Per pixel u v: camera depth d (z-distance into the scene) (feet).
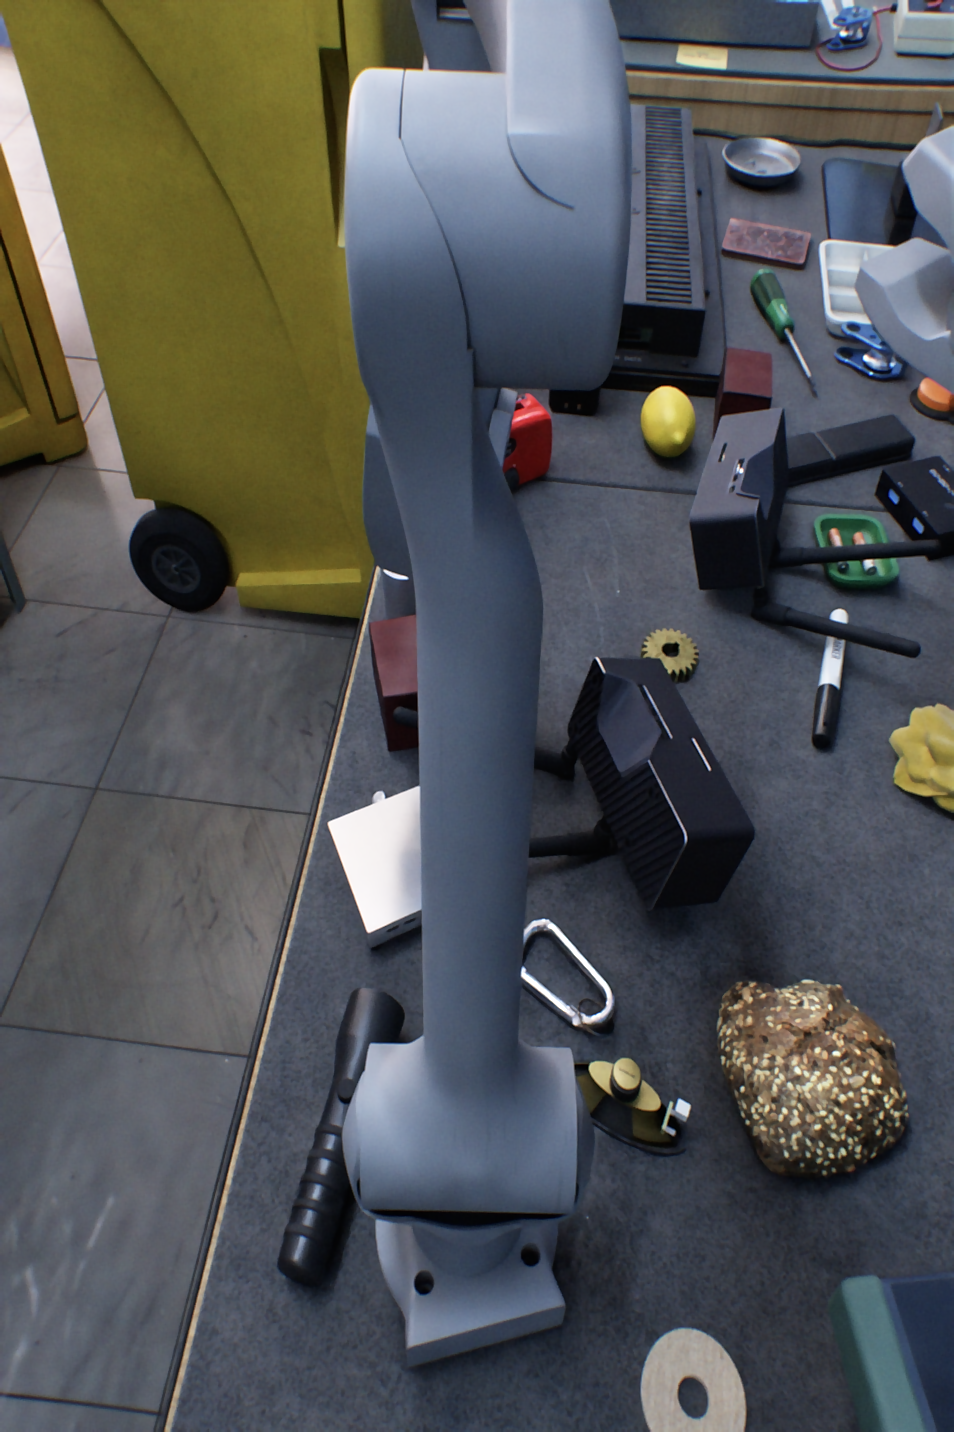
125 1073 4.851
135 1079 4.835
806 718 2.642
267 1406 1.683
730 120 5.000
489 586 1.001
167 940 5.288
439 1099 1.468
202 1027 5.002
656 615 2.870
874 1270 1.834
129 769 5.967
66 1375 4.100
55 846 5.627
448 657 1.055
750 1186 1.915
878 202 4.422
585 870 2.335
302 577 6.537
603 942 2.221
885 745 2.592
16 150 11.046
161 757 6.028
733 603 2.907
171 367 5.750
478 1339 1.709
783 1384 1.722
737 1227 1.870
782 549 2.966
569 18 0.812
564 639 2.802
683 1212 1.883
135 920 5.356
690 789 2.105
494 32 0.897
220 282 5.394
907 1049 2.091
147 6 4.566
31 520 7.325
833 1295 1.754
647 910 2.274
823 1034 1.941
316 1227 1.765
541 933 2.230
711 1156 1.947
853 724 2.633
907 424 3.474
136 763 5.996
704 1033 2.099
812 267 4.143
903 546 2.808
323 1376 1.710
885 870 2.358
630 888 2.308
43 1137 4.662
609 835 2.314
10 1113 4.726
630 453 3.342
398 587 2.712
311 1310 1.769
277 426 5.909
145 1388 4.076
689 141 4.322
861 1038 1.962
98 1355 4.142
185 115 4.828
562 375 0.885
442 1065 1.430
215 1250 1.827
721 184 4.602
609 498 3.194
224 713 6.253
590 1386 1.711
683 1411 1.681
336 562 6.495
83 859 5.579
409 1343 1.657
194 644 6.611
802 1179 1.926
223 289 5.417
